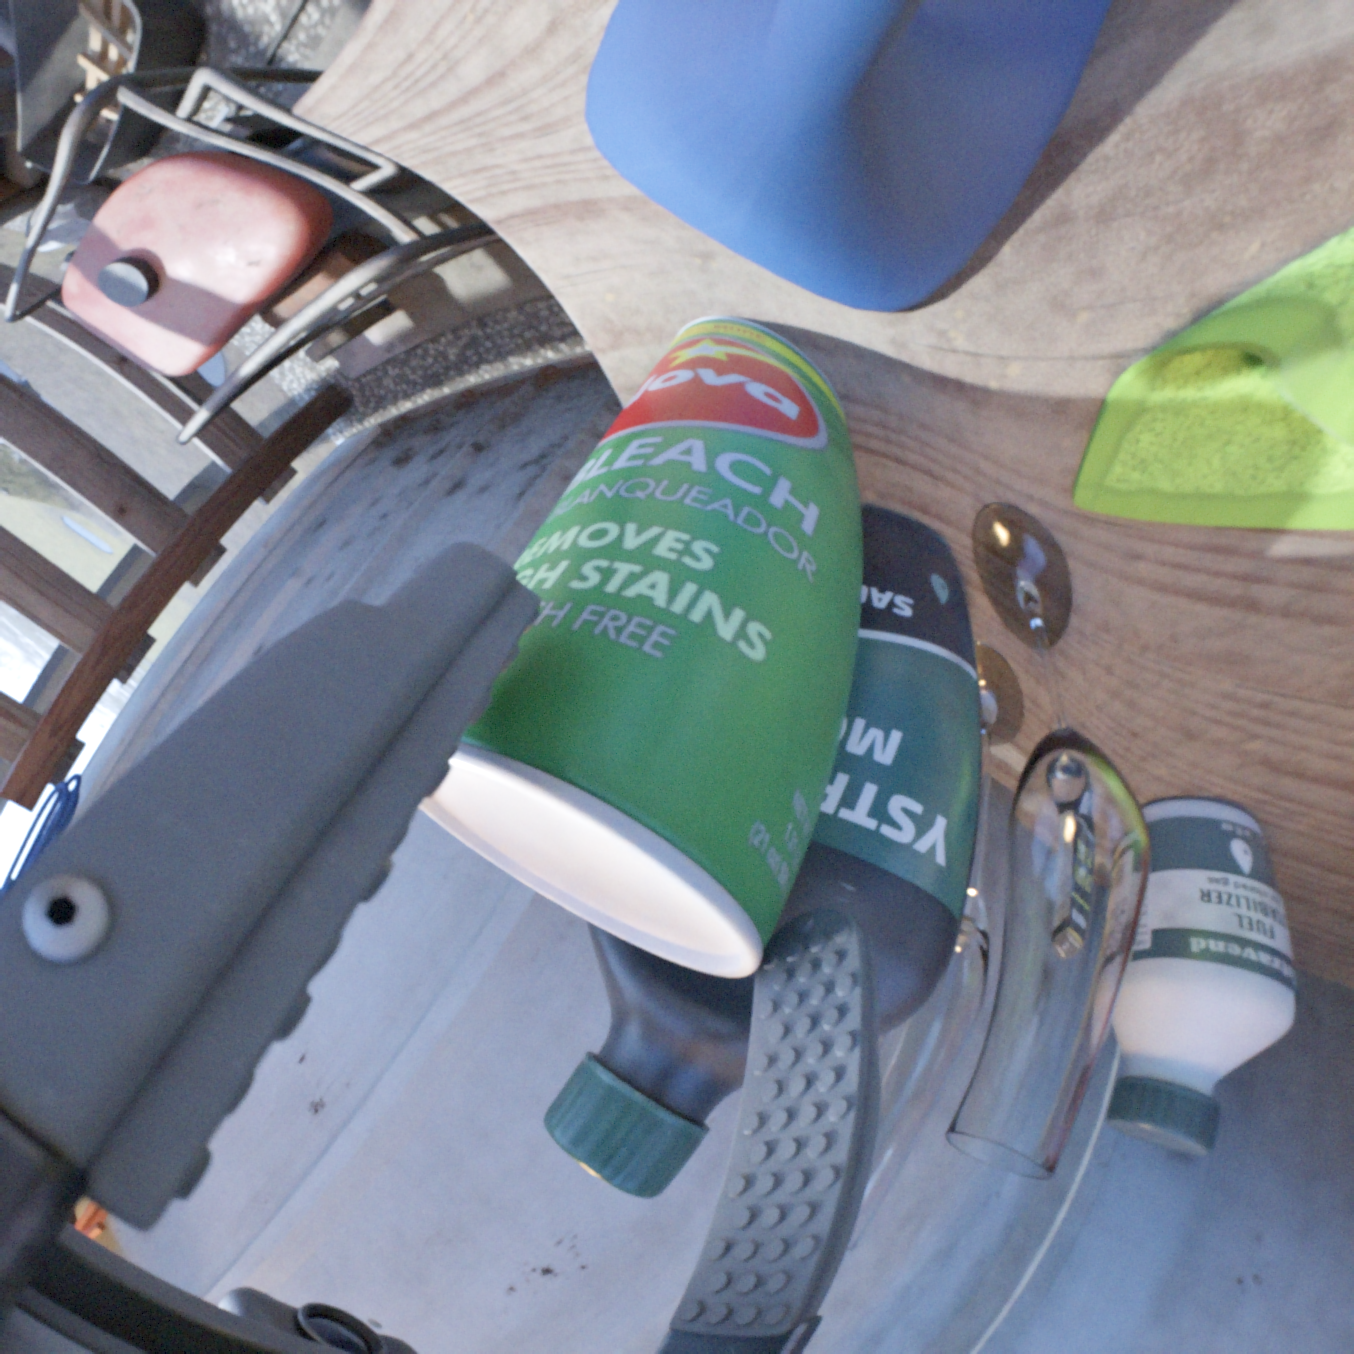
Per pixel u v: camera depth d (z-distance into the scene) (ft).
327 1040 1.154
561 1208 0.676
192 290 1.167
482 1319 0.629
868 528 0.288
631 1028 0.341
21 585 2.894
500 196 0.171
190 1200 1.168
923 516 0.219
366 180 0.457
